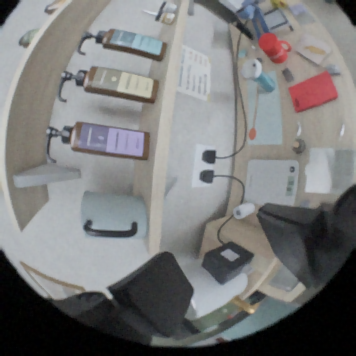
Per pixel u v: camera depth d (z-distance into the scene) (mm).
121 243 298
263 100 397
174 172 393
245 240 263
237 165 477
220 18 567
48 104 203
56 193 226
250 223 358
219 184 479
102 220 147
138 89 203
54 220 206
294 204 241
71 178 230
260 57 400
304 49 212
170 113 191
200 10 492
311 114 234
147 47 212
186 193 410
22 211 80
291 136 295
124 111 331
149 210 177
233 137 521
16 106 84
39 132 180
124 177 325
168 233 374
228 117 511
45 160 214
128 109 336
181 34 206
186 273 193
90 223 127
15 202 67
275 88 350
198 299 115
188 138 419
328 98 166
